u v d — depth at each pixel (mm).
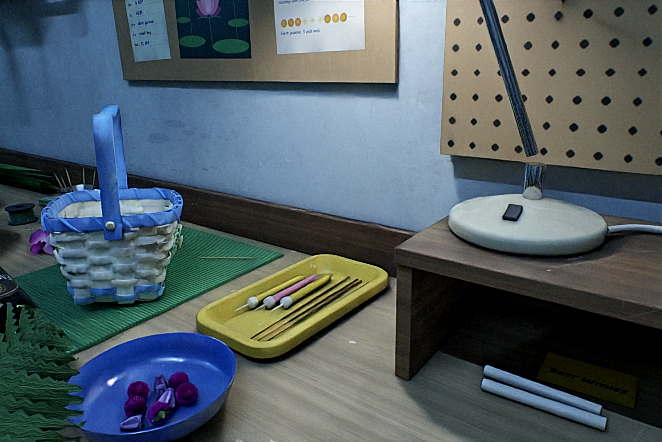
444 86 569
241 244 820
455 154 583
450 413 430
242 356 520
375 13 610
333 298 626
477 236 423
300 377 483
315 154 739
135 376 469
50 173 1249
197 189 910
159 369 478
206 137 878
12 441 238
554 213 427
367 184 697
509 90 449
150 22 870
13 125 1343
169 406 423
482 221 432
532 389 447
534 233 404
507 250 408
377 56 624
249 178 839
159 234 595
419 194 652
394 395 454
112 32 962
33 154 1307
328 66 672
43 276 716
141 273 602
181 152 932
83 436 377
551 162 522
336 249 743
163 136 952
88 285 591
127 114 1005
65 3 1034
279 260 763
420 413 430
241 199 842
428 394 454
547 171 548
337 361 507
